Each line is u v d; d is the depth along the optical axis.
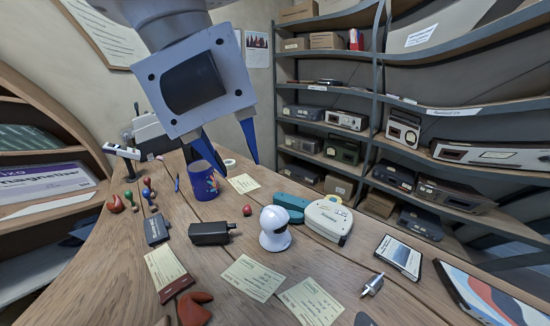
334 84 1.404
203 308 0.193
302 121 1.692
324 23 1.211
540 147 0.708
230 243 0.359
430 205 0.952
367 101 1.485
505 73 0.820
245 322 0.193
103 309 0.212
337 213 0.385
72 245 0.782
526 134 0.844
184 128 0.147
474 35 0.649
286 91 1.949
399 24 0.977
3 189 0.664
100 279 0.245
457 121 0.935
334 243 0.349
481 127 0.893
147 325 0.191
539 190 0.880
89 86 0.728
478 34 0.645
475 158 0.767
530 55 0.791
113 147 0.480
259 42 1.450
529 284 0.981
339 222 0.359
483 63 0.838
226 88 0.136
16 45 0.641
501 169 0.745
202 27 0.099
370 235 0.352
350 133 1.368
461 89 0.890
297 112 1.756
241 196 0.514
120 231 0.337
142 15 0.081
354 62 1.398
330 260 0.309
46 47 0.662
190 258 0.310
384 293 0.213
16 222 0.576
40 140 0.645
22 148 0.635
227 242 0.361
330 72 1.647
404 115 1.230
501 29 0.626
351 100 1.611
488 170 0.737
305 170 2.072
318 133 2.068
